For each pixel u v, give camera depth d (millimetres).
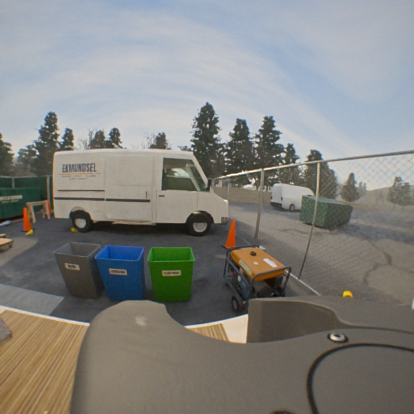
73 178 2801
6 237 1626
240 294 1444
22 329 171
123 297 1271
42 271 1251
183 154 3465
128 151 3110
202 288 1731
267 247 3255
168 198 3542
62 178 2701
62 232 2799
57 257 1005
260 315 63
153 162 3314
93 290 1168
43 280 1110
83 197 2957
